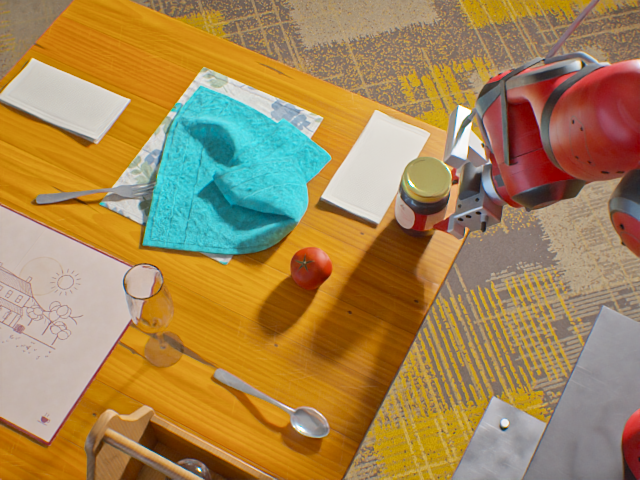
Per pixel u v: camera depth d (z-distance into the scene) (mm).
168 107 1586
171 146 1538
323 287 1412
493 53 2640
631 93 837
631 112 836
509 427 2057
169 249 1442
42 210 1476
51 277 1412
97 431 1049
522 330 2194
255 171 1485
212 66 1635
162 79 1618
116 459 1139
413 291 1411
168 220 1463
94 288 1403
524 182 1167
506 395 2109
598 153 884
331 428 1298
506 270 2277
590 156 899
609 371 1374
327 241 1454
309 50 2636
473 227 1359
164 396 1318
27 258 1428
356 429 1297
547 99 981
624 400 1351
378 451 2038
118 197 1489
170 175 1505
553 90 980
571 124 902
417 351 2162
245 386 1321
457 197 1365
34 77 1611
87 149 1539
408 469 2018
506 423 2052
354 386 1330
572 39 2671
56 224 1463
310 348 1360
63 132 1556
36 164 1522
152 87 1609
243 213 1472
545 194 1166
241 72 1629
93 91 1598
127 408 1308
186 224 1460
